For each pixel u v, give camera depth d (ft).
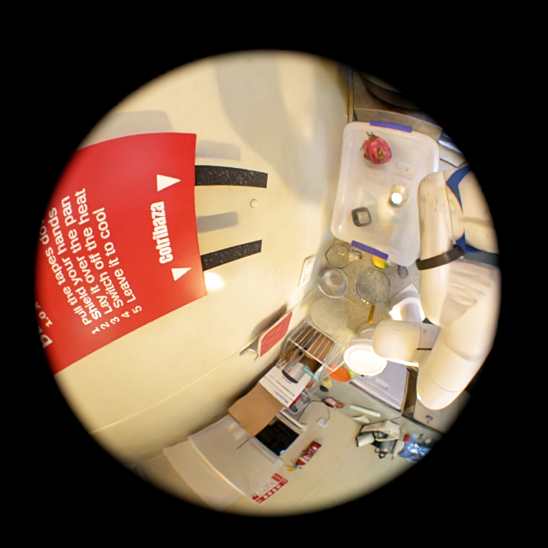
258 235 0.848
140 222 0.256
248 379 2.332
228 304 0.946
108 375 0.366
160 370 0.692
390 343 0.551
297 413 3.370
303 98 0.400
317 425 2.959
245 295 1.041
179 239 0.370
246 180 0.451
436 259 0.227
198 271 0.478
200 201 0.493
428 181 0.174
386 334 0.593
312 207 1.142
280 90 0.305
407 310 1.106
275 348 2.477
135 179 0.188
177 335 0.714
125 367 0.465
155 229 0.298
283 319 1.593
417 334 0.452
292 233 1.109
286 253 1.186
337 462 1.680
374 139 0.505
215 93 0.201
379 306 1.709
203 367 1.062
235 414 1.841
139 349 0.527
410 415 1.494
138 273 0.309
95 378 0.286
